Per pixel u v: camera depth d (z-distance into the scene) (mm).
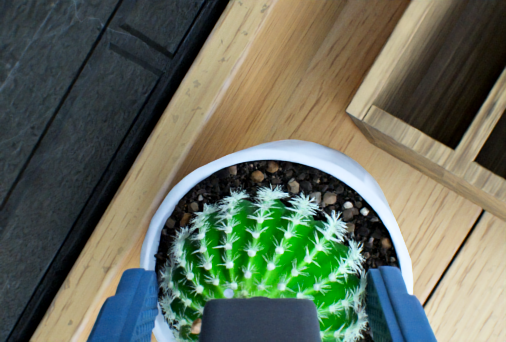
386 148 348
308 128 393
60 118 260
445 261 369
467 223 368
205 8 314
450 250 369
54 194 287
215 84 302
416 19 273
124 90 291
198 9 308
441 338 367
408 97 362
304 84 395
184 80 306
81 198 310
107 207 312
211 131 315
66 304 312
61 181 286
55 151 269
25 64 224
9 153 243
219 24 304
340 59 391
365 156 384
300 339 145
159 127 307
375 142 352
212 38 304
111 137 303
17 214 270
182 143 304
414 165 349
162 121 307
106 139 300
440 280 373
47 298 336
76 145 281
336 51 392
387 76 275
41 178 271
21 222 276
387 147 337
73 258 337
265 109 367
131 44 275
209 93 303
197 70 305
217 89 302
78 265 312
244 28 301
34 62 228
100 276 309
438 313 368
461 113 365
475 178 263
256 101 347
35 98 239
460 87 366
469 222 368
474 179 264
